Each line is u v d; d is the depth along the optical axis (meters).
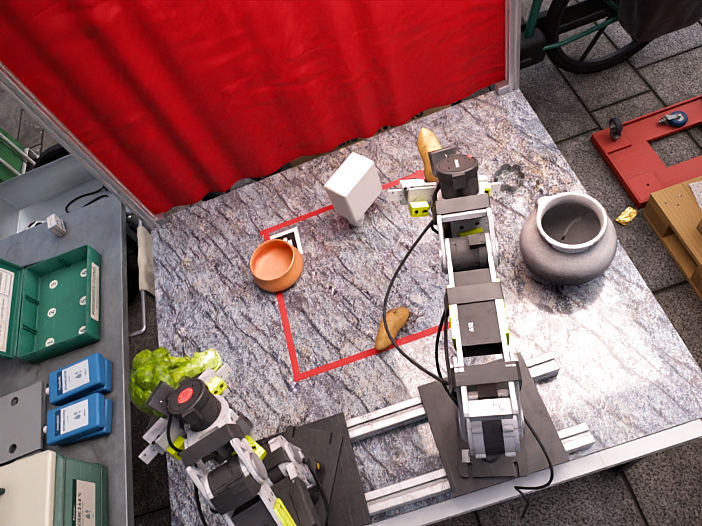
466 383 0.649
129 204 1.489
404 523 1.044
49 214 2.644
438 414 1.079
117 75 1.207
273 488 0.909
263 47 1.236
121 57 1.160
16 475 1.168
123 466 1.343
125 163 1.424
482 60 1.436
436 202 0.774
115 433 1.393
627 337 1.098
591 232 1.190
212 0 1.117
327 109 1.445
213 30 1.176
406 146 1.493
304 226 1.453
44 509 1.112
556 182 1.315
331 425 1.125
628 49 2.454
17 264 1.798
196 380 0.766
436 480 1.033
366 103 1.448
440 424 1.068
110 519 1.285
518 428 0.676
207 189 1.595
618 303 1.136
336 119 1.484
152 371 0.921
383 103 1.472
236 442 0.714
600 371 1.080
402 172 1.453
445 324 0.741
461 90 1.496
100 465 1.325
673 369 1.046
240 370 1.295
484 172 1.384
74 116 1.262
